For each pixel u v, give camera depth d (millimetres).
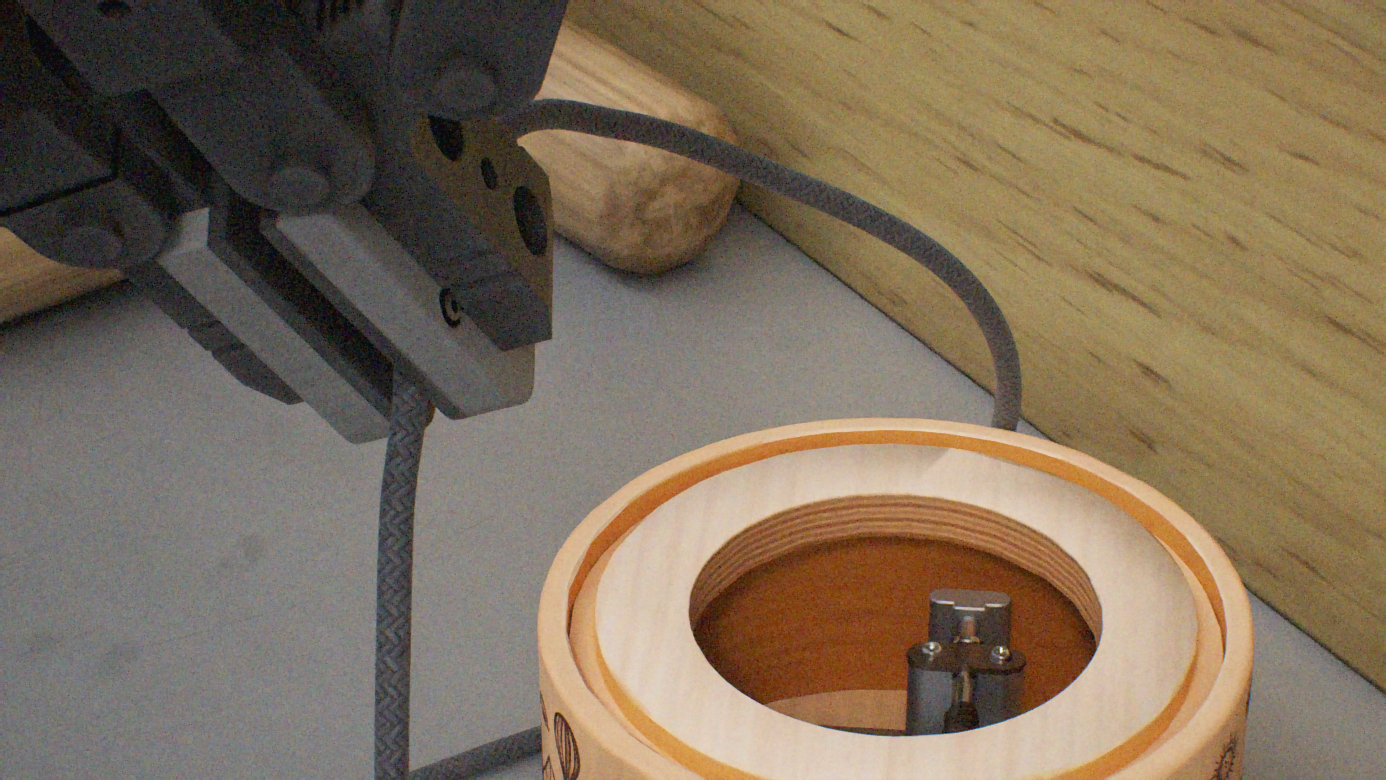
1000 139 502
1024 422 521
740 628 447
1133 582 412
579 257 560
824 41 534
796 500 426
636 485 428
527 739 455
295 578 490
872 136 531
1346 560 464
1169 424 489
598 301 549
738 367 534
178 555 494
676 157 542
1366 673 468
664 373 532
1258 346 466
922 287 532
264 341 316
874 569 448
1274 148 450
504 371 325
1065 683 447
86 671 472
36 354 537
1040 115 492
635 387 529
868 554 446
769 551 426
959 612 423
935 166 519
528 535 498
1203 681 402
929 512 428
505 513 502
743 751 386
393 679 320
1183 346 480
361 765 456
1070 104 485
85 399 527
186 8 265
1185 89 462
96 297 551
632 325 543
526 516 502
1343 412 455
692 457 433
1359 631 466
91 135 291
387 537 321
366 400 324
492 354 323
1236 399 474
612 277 555
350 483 509
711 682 396
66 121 288
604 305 548
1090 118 482
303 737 461
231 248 303
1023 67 492
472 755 452
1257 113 451
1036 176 498
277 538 497
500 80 282
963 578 446
